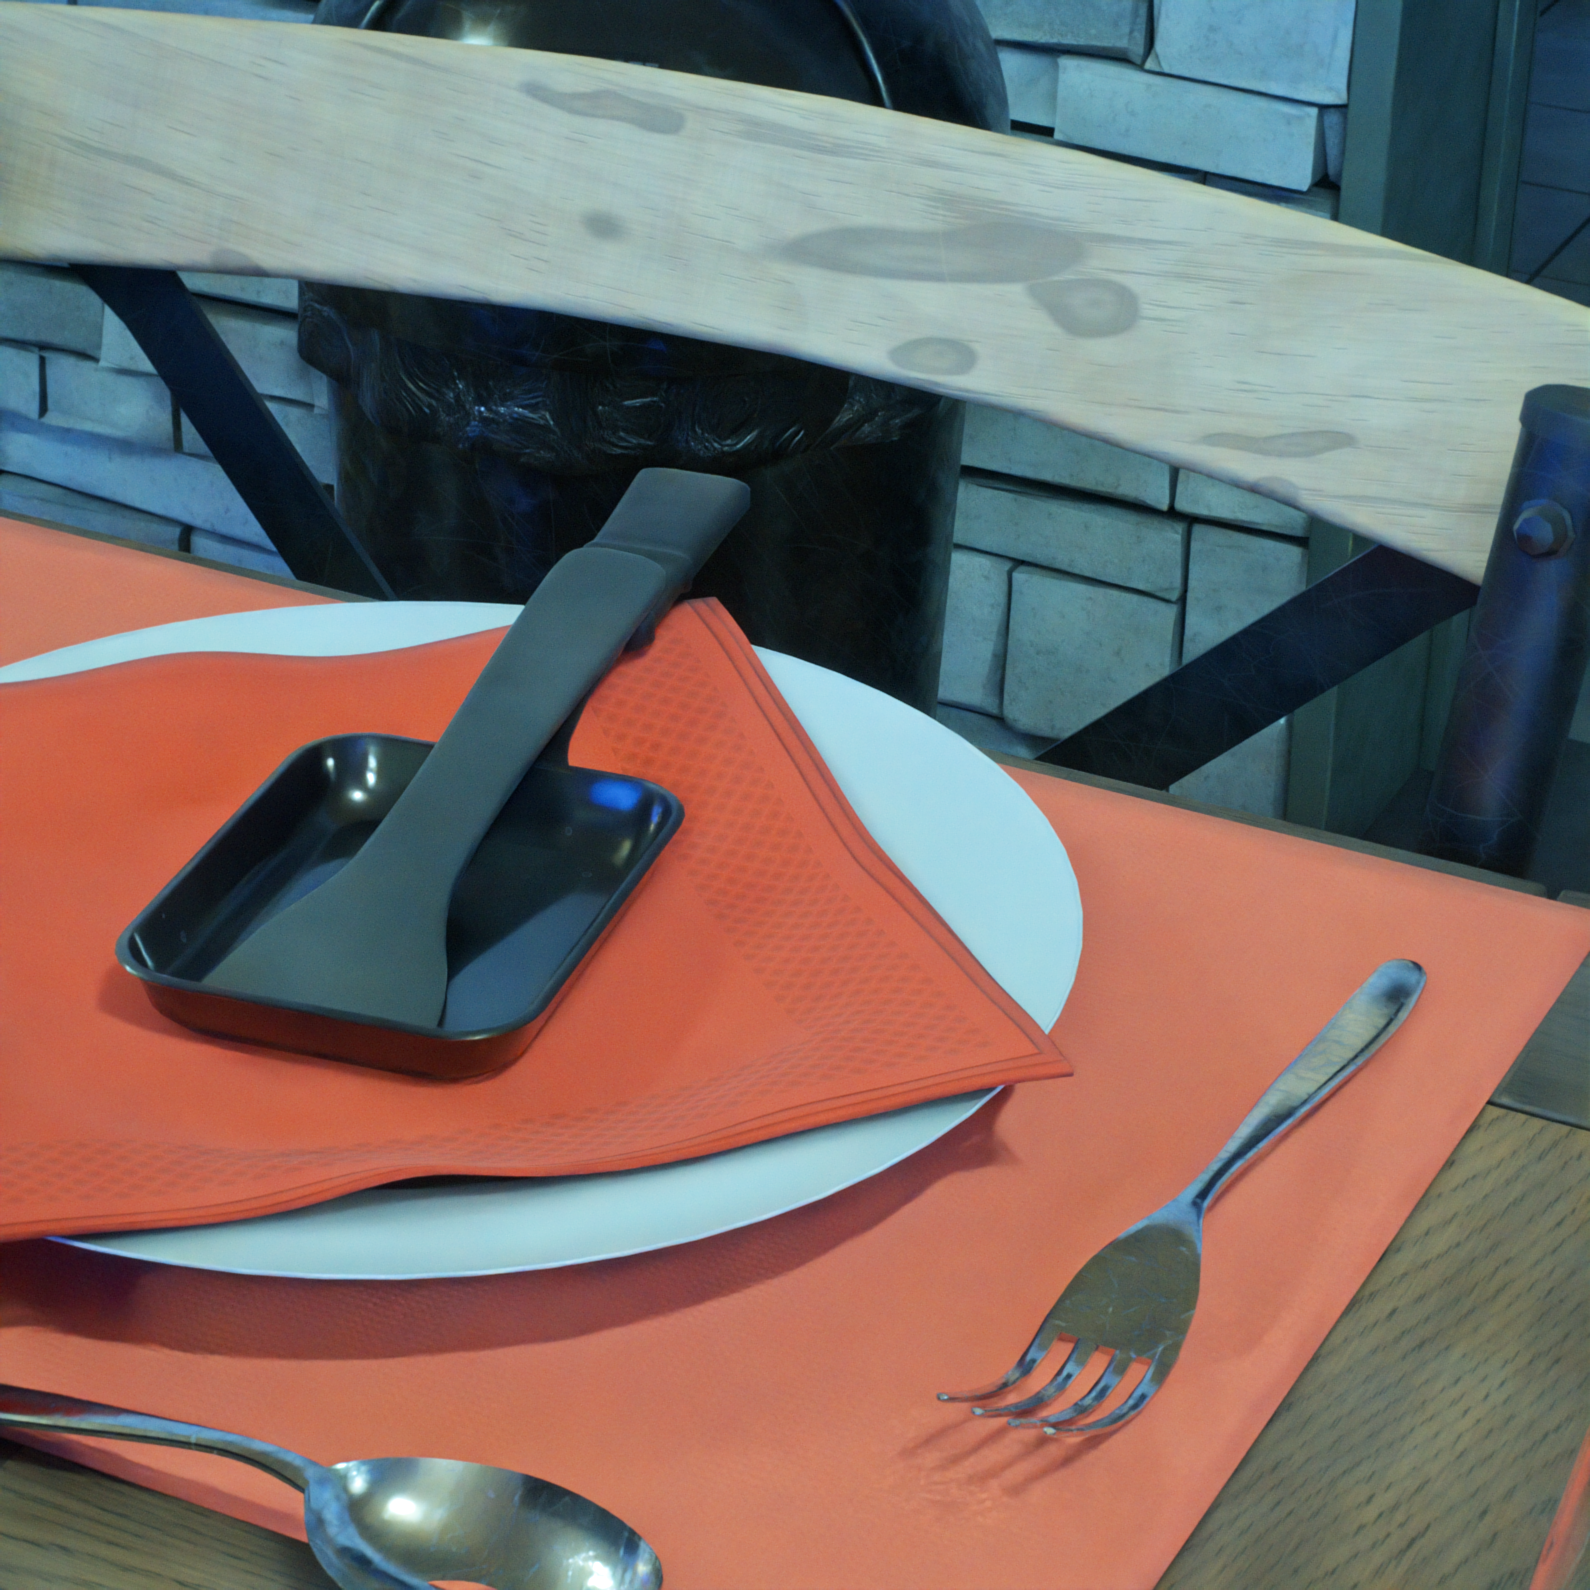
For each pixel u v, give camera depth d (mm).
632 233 1051
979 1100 765
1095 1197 782
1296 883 888
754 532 2089
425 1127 775
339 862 860
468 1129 774
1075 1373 733
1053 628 2500
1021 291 1009
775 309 1039
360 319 2064
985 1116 806
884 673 2184
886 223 1025
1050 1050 774
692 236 1046
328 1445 711
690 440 2046
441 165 1064
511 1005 813
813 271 1035
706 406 2036
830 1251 765
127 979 818
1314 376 965
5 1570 680
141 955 806
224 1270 713
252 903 842
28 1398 703
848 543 2121
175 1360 730
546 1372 730
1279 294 972
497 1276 755
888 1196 781
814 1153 752
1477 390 938
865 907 834
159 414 2731
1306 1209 781
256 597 996
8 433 2819
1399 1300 758
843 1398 726
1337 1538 697
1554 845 2538
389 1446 711
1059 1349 740
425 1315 744
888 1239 769
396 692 909
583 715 902
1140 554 2461
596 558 918
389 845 840
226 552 2760
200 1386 724
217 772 885
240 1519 693
